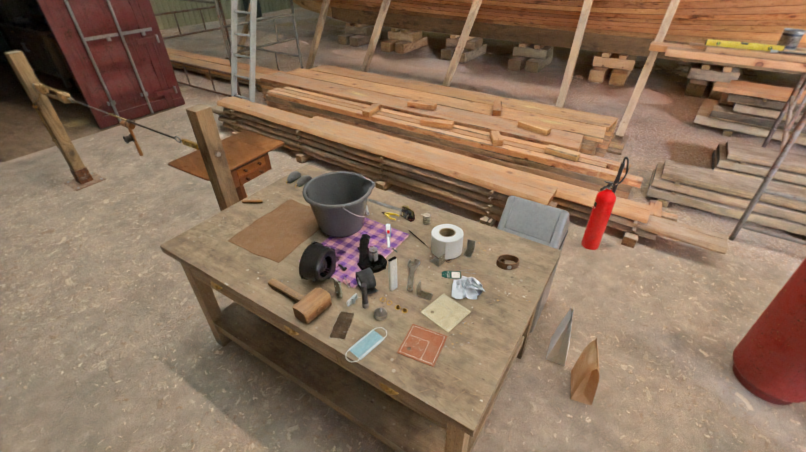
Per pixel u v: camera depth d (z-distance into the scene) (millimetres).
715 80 6296
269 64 7808
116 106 5316
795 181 3752
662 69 7656
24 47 6779
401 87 5347
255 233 2073
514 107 4695
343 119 4804
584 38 6978
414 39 8811
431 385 1368
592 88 6671
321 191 2108
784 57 3454
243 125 4854
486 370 1416
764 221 3350
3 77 7225
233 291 1760
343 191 2161
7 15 7873
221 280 1790
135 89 5423
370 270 1716
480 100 4900
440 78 7172
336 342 1514
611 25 6432
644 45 6565
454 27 8119
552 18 6762
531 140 3988
